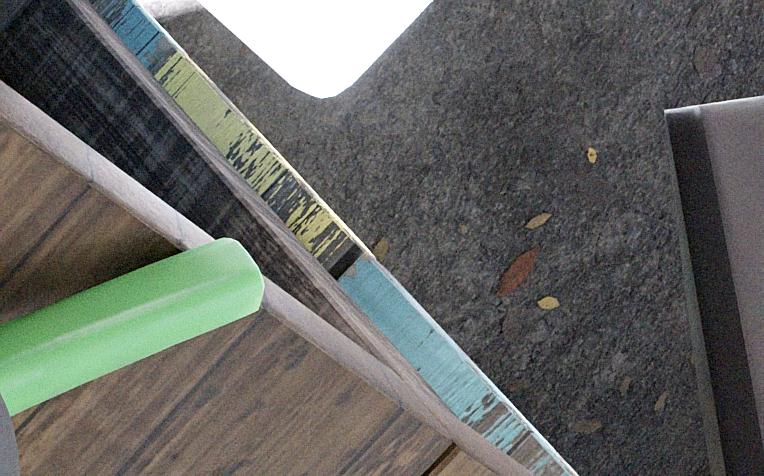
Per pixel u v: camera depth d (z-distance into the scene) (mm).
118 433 365
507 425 633
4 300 328
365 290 696
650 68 1810
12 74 794
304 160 1619
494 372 1964
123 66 755
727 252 73
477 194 1776
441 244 1790
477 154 1742
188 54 1475
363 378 399
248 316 366
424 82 1645
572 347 2018
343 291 687
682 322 2113
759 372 68
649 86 1826
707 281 72
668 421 2226
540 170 1808
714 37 1838
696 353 87
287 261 655
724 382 69
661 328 2095
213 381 372
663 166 1917
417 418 418
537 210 1842
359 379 398
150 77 794
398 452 422
